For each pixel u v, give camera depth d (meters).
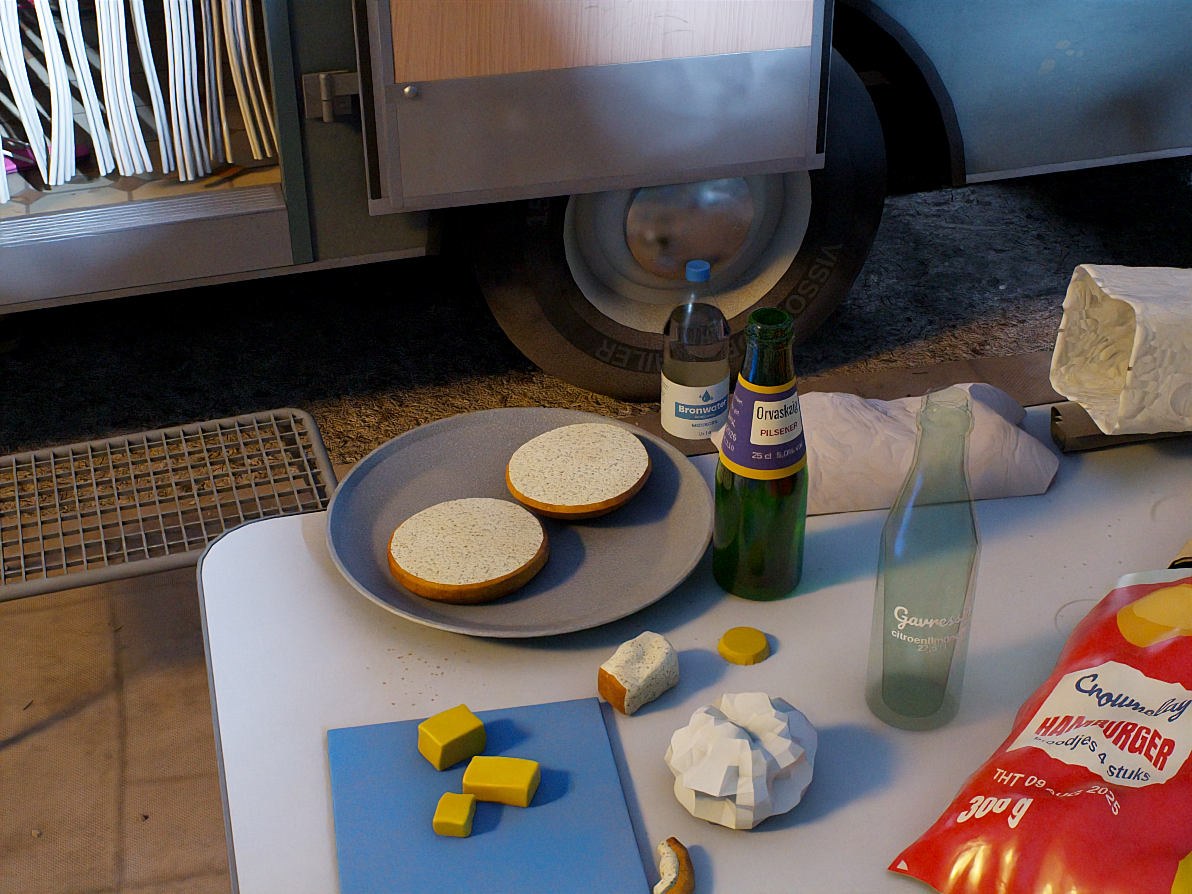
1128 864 0.875
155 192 2.254
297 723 1.038
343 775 0.994
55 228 2.167
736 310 2.558
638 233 2.431
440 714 1.005
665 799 0.985
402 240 2.287
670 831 0.965
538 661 1.082
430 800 0.978
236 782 0.999
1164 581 1.052
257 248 2.234
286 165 2.186
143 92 2.525
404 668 1.078
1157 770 0.928
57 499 2.067
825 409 1.220
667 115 2.202
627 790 0.991
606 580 1.140
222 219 2.201
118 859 1.882
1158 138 2.515
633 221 2.424
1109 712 0.968
